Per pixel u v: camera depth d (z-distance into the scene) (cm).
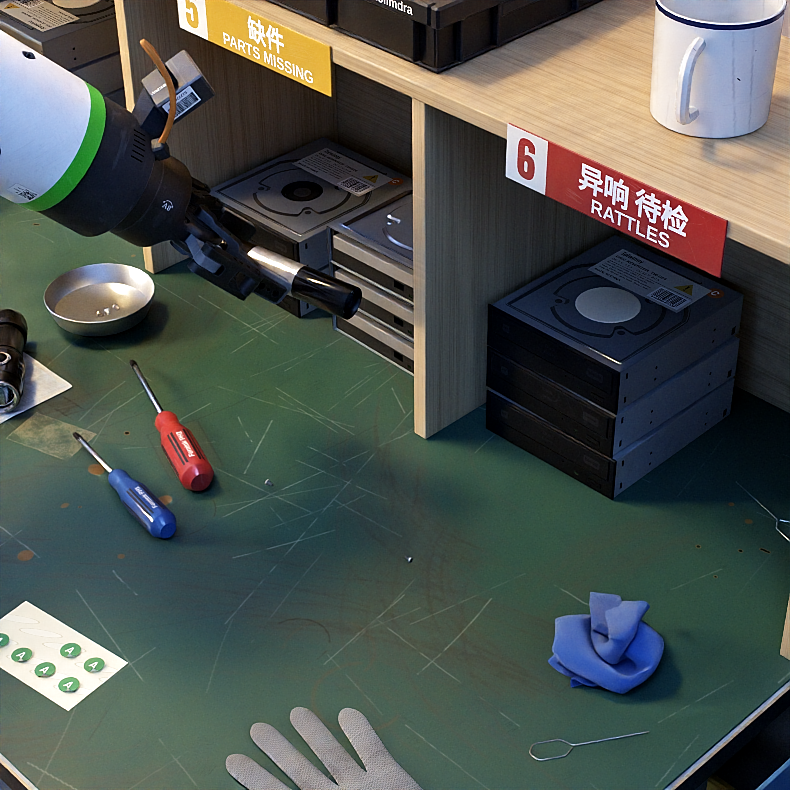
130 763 121.2
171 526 140.0
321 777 119.1
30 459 149.8
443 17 128.7
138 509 141.1
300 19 141.4
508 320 144.8
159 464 149.0
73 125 121.2
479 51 134.9
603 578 136.3
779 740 184.5
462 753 121.5
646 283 148.5
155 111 126.3
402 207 159.9
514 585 135.8
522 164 126.2
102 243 179.6
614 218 121.6
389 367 160.5
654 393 142.7
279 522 142.4
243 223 142.7
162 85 126.4
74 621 133.1
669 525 141.5
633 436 143.3
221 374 159.9
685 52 117.8
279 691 126.7
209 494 145.5
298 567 137.8
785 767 120.1
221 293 171.4
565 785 119.0
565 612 133.2
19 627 132.5
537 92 129.8
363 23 136.3
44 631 132.1
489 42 135.2
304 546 139.9
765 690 126.2
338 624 132.4
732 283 152.2
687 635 131.0
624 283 148.6
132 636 131.6
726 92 120.9
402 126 176.6
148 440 151.8
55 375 159.9
